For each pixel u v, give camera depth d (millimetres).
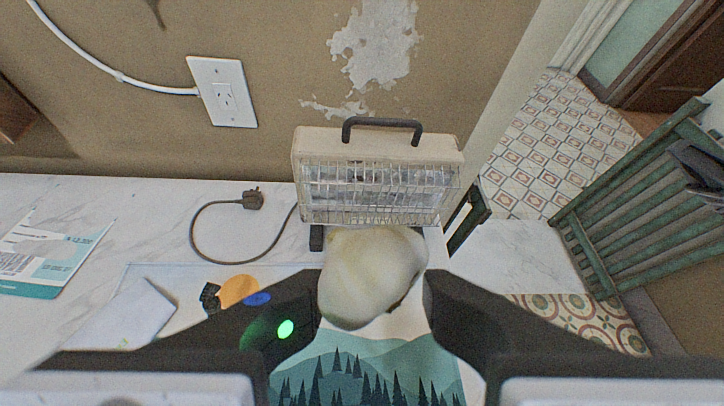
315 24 362
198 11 345
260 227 520
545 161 1977
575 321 1308
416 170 378
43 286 421
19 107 416
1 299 406
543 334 71
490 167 1880
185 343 70
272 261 483
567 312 1330
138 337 380
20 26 350
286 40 376
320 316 110
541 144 2089
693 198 984
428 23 367
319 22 360
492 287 1366
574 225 1461
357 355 410
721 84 943
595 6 2431
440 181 411
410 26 369
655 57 2177
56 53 378
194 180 569
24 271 432
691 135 990
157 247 477
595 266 1330
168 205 528
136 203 523
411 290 478
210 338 72
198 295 437
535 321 77
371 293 87
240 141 515
